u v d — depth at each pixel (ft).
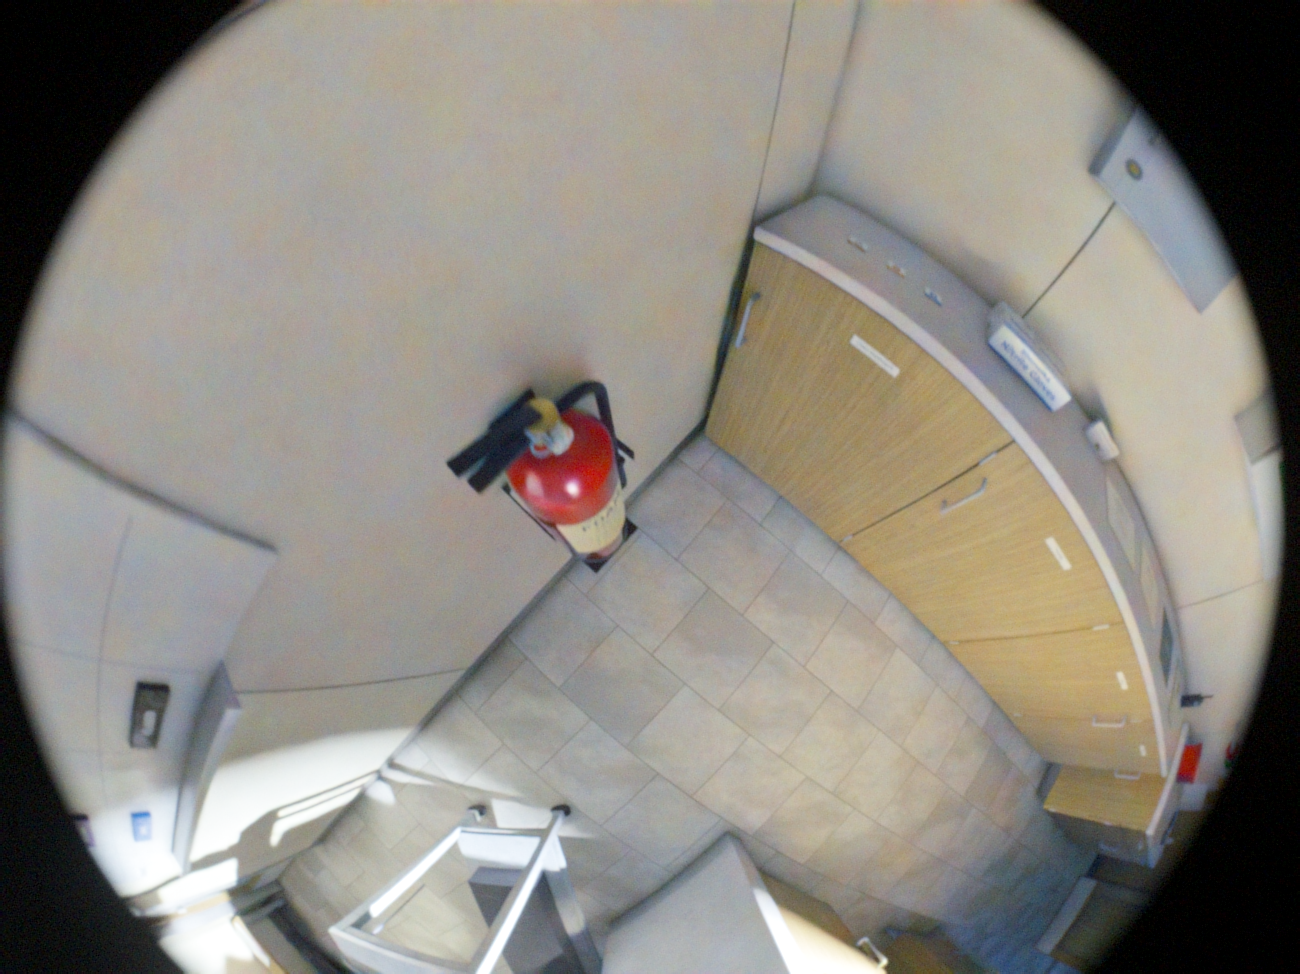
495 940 1.049
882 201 1.700
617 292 1.531
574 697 3.680
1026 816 2.421
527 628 3.917
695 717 3.596
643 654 3.826
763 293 2.130
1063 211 0.623
